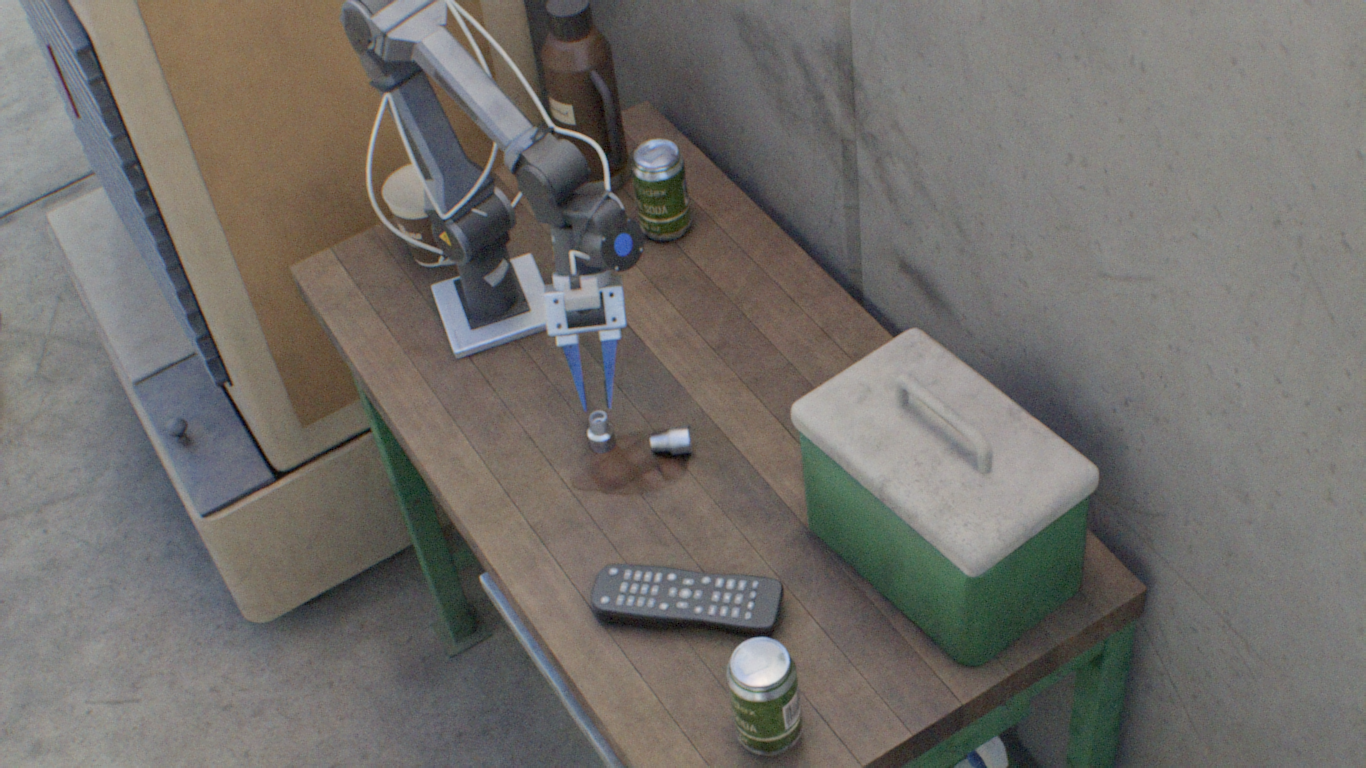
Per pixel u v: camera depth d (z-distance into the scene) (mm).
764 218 2161
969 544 1597
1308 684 1661
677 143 2260
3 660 2743
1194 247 1471
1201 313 1512
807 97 1959
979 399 1708
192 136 2025
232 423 2548
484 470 1910
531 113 2342
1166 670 1904
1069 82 1504
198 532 2908
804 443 1733
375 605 2804
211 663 2736
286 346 2335
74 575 2854
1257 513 1594
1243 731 1820
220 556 2522
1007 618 1709
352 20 1750
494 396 1980
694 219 2163
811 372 1993
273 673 2722
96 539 2903
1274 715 1747
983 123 1663
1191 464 1651
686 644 1761
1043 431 1681
